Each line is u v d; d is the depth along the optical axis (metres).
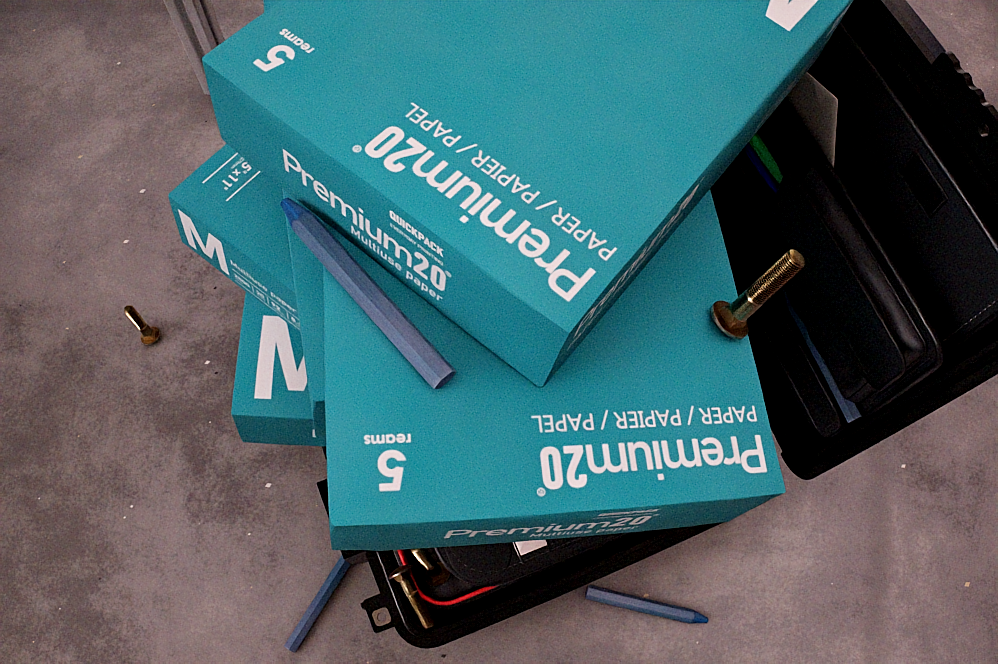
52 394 0.810
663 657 0.740
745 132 0.398
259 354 0.545
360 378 0.361
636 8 0.401
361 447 0.347
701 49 0.394
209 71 0.355
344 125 0.344
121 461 0.788
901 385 0.530
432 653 0.734
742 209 0.649
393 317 0.364
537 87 0.368
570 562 0.730
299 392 0.539
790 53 0.403
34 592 0.733
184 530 0.766
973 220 0.442
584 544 0.655
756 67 0.395
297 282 0.441
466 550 0.633
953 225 0.460
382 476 0.344
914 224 0.497
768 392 0.730
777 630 0.752
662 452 0.373
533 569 0.638
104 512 0.767
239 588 0.748
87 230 0.885
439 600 0.694
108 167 0.918
